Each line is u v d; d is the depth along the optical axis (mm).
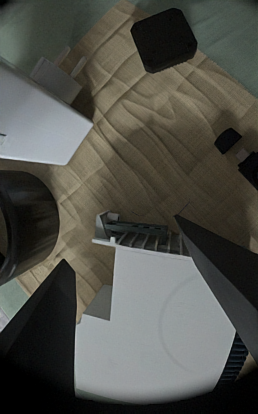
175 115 146
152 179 150
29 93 85
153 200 150
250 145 135
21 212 128
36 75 122
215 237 58
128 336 114
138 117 152
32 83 84
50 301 66
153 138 150
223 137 132
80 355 122
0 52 184
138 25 136
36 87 87
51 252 170
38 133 108
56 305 68
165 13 132
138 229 125
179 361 108
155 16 133
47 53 171
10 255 126
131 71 152
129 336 114
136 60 151
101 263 161
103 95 158
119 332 116
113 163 157
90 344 120
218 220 140
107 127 158
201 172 143
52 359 56
